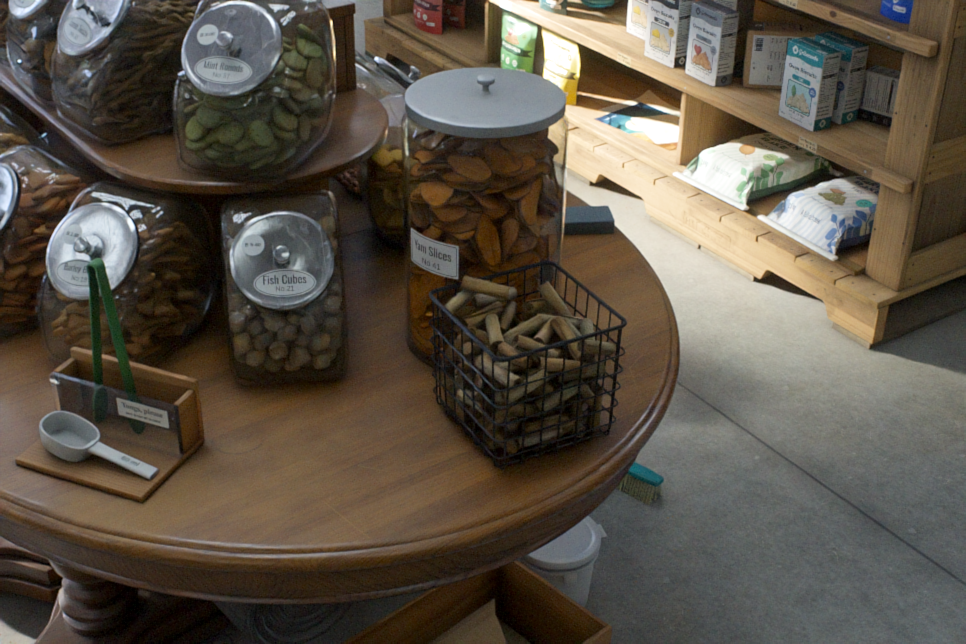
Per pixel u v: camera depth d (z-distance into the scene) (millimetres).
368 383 1848
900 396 3200
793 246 3560
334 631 2502
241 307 1864
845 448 3018
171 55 1973
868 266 3409
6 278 1905
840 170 3893
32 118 2464
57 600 2429
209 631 2456
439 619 2399
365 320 1993
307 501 1625
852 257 3468
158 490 1640
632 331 1975
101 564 1650
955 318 3519
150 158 1890
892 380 3260
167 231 1856
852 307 3390
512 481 1664
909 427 3091
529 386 1630
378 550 1560
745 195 3680
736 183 3719
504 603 2493
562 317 1740
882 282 3384
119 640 2320
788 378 3262
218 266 2081
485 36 4626
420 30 4962
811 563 2682
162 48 1906
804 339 3419
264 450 1712
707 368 3296
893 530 2774
